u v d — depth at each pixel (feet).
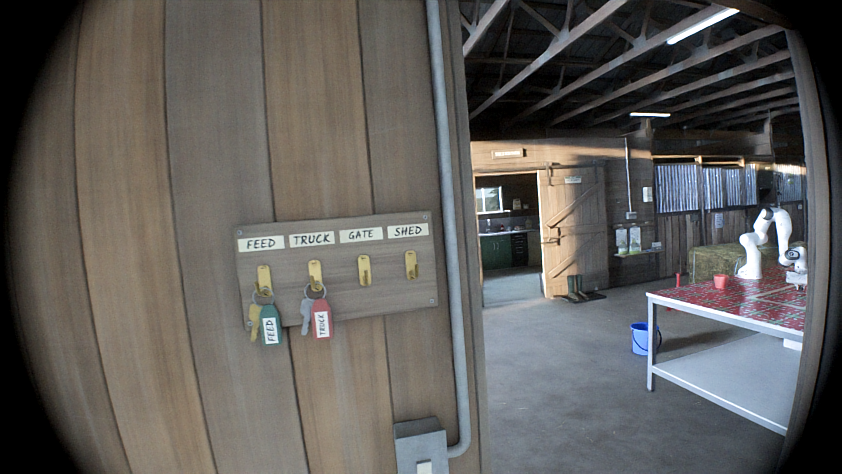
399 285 1.772
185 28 1.569
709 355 9.099
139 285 1.583
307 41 1.692
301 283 1.676
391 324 1.842
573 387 9.907
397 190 1.817
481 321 1.938
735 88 21.899
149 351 1.603
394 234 1.754
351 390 1.815
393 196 1.814
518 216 31.632
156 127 1.568
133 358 1.587
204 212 1.634
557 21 20.838
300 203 1.724
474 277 1.918
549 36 22.029
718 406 7.919
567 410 8.793
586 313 16.406
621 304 17.232
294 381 1.763
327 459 1.804
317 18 1.696
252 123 1.660
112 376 1.566
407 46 1.793
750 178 23.509
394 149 1.804
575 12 19.648
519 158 18.957
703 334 12.376
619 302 17.597
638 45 15.628
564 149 19.491
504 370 11.413
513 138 31.201
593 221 19.919
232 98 1.635
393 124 1.798
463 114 1.864
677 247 21.473
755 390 7.018
